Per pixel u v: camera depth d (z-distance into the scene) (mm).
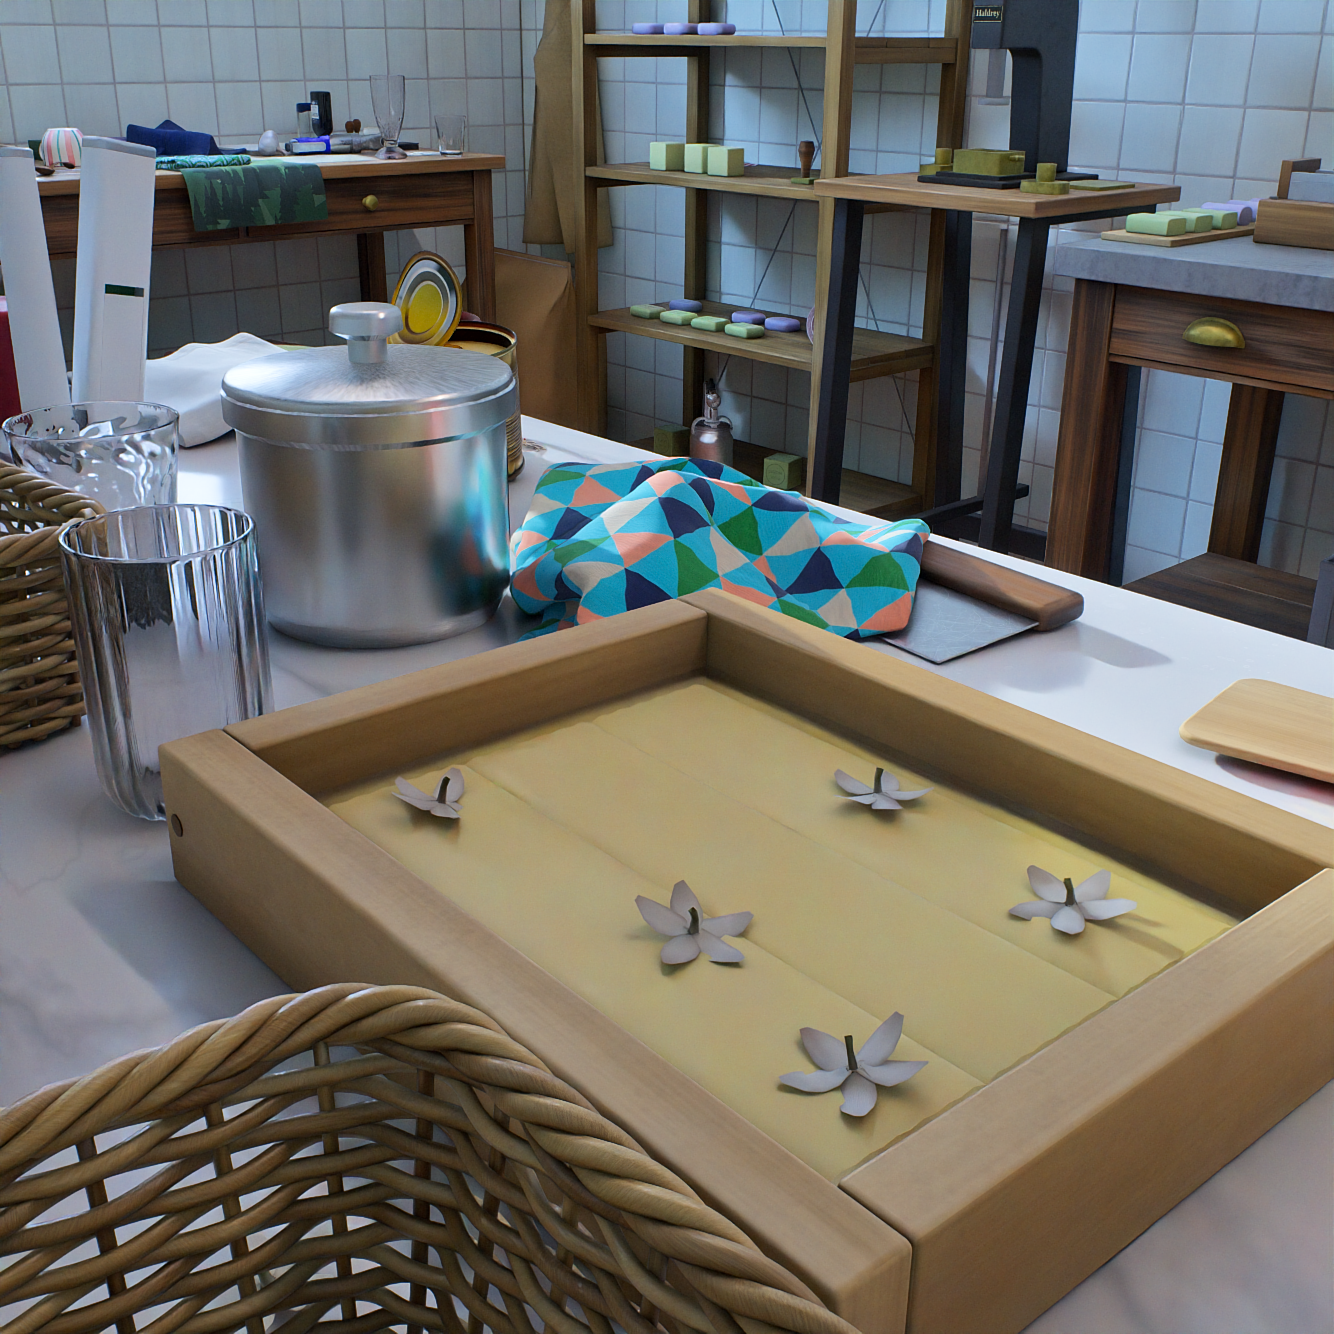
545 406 4124
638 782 508
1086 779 477
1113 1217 343
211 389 1060
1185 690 657
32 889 497
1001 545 2904
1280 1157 383
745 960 410
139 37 3704
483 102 4405
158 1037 425
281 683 656
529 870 453
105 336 969
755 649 584
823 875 451
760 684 587
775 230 3884
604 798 496
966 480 3634
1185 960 375
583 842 470
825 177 3163
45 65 3578
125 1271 279
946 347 3343
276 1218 296
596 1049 340
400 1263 303
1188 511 3219
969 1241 301
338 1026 290
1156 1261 350
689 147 3562
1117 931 425
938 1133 315
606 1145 253
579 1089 328
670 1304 242
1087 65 3133
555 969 405
